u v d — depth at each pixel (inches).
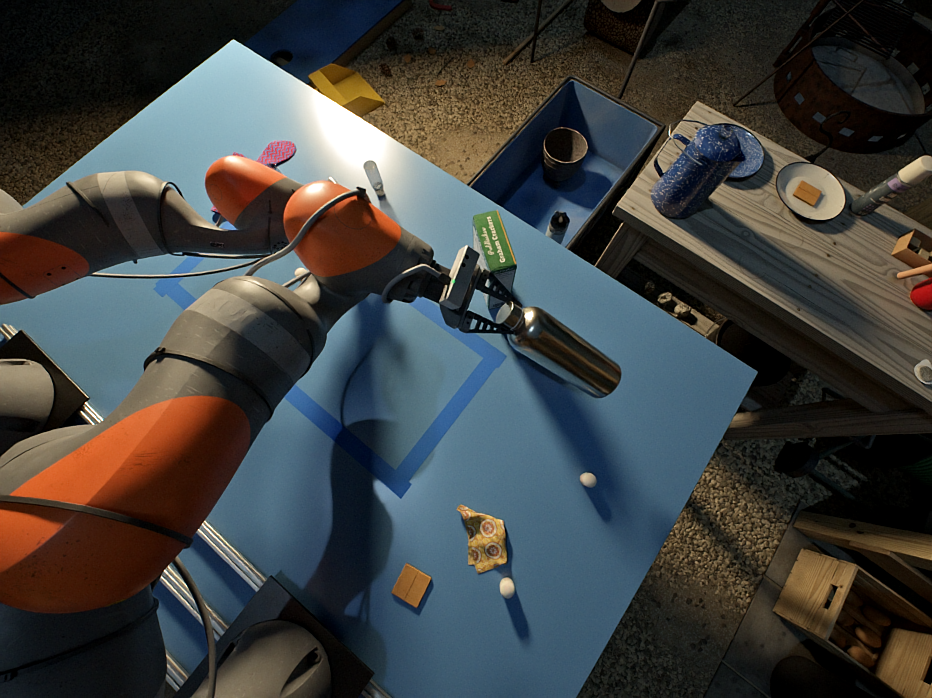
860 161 83.38
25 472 9.71
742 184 38.78
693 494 63.67
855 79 88.58
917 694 49.39
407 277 19.10
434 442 31.09
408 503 29.77
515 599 27.92
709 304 42.07
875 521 60.71
